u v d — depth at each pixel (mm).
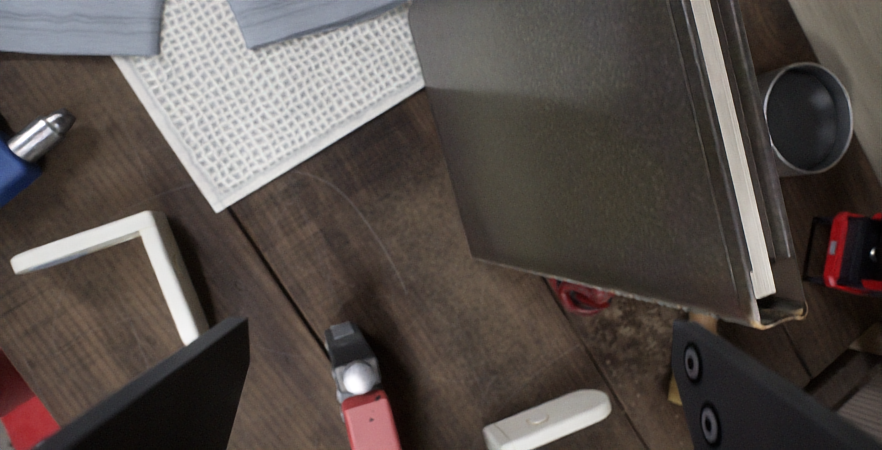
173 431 87
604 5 167
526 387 384
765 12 434
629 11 157
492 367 379
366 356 264
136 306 328
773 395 78
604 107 182
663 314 409
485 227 331
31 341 315
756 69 432
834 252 409
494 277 380
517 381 383
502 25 235
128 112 328
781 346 435
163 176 332
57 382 318
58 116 303
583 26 180
